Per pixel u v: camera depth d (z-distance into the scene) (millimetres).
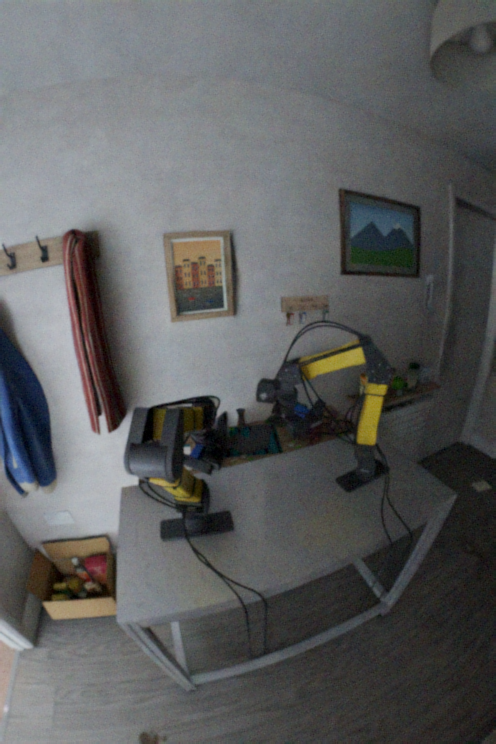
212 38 536
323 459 945
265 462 957
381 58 569
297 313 1197
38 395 970
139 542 644
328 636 862
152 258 954
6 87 516
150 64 630
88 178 783
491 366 1879
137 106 730
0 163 648
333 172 1023
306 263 1133
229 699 713
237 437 1163
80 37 427
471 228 1461
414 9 333
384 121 987
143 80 692
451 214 1266
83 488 1164
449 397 1921
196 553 582
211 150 870
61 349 954
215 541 652
